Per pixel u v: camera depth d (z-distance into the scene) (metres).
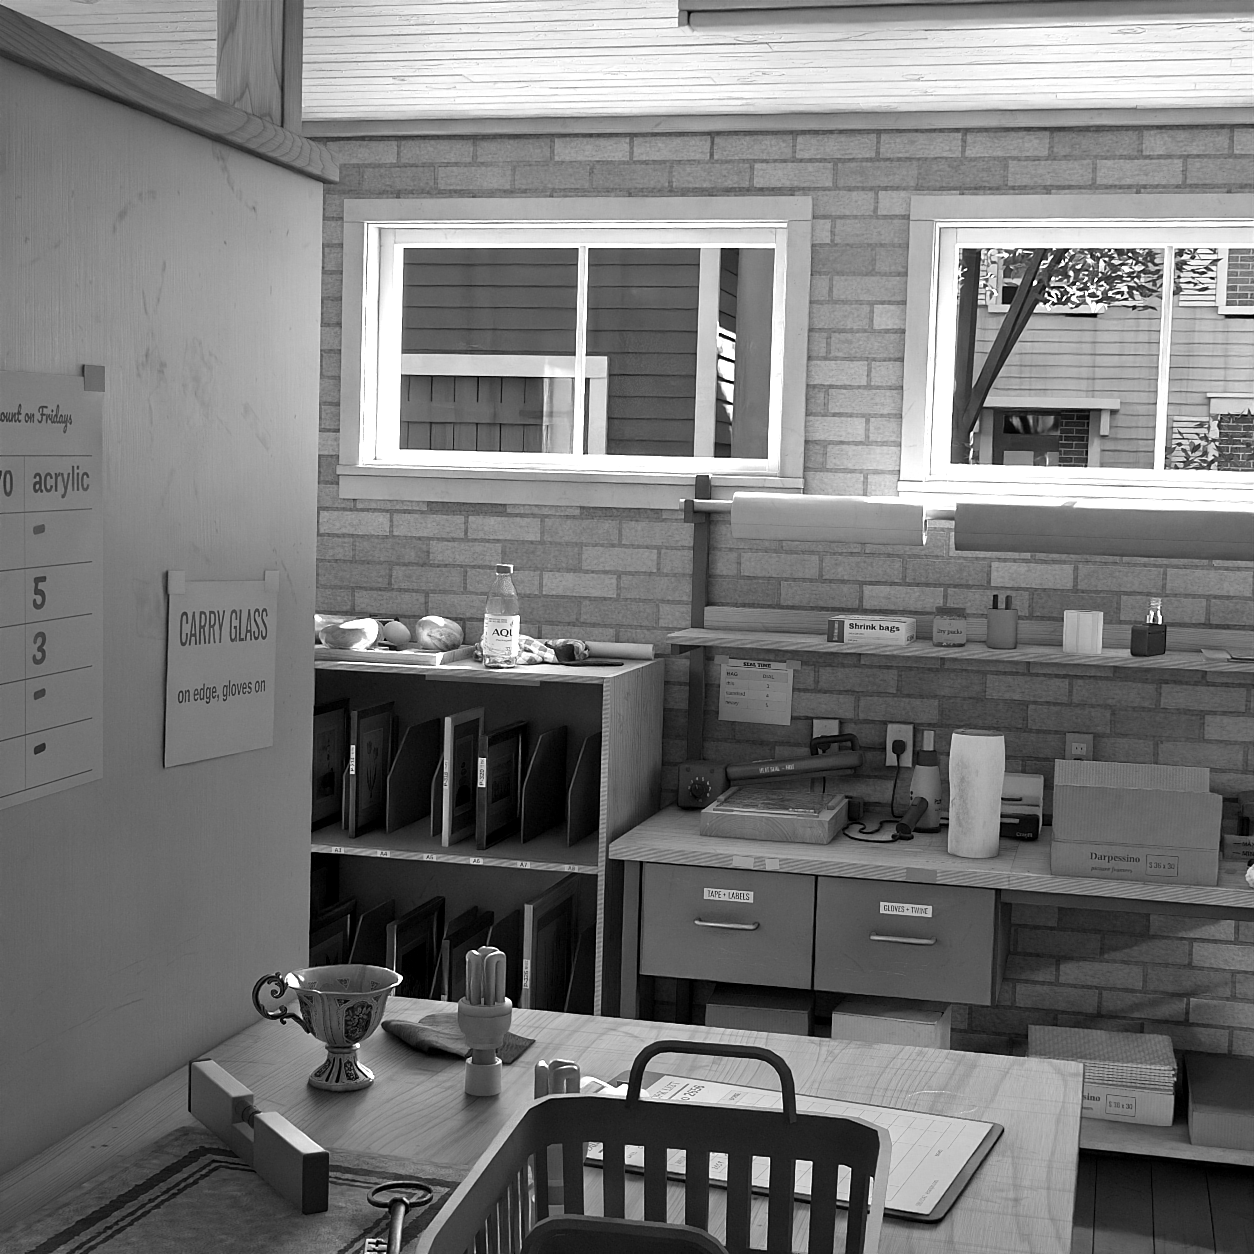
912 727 5.328
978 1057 1.747
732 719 5.476
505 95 5.183
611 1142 1.244
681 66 4.755
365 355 5.673
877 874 4.642
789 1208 1.225
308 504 1.863
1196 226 5.184
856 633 5.062
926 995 4.656
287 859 1.854
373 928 5.572
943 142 5.243
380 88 5.132
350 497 5.697
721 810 4.955
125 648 1.533
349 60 4.803
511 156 5.531
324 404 5.713
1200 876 4.505
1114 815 4.505
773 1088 1.639
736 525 5.206
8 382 1.354
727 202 5.372
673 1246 1.238
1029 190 5.197
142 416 1.543
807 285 5.336
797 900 4.717
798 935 4.722
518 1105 1.575
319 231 1.859
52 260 1.404
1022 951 5.327
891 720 5.373
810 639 5.156
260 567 1.766
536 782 5.299
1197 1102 4.664
